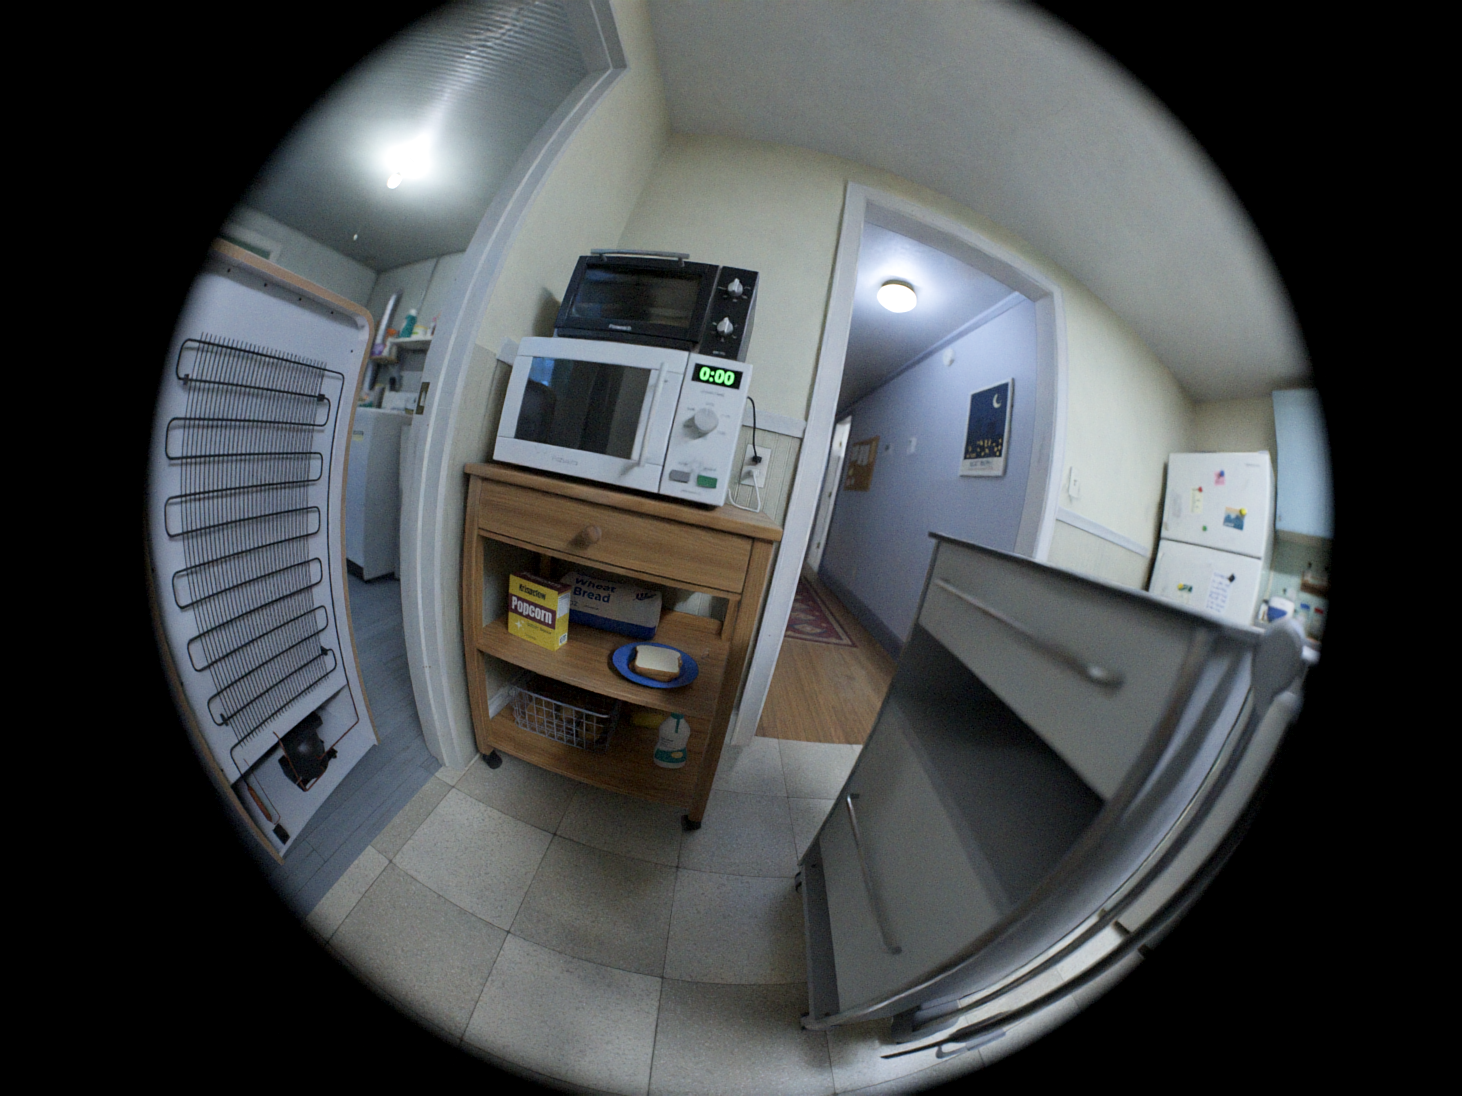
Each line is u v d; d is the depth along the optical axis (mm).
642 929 391
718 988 272
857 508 3559
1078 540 1080
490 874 387
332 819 234
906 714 457
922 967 135
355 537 1185
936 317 1932
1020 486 1316
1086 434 1034
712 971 313
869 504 3249
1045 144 417
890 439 2996
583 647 785
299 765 241
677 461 621
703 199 940
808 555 5218
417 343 1661
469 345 526
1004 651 289
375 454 1198
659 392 568
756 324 997
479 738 666
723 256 969
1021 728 408
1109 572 1100
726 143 903
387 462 1297
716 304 647
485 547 750
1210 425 869
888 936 214
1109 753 122
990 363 1601
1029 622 264
